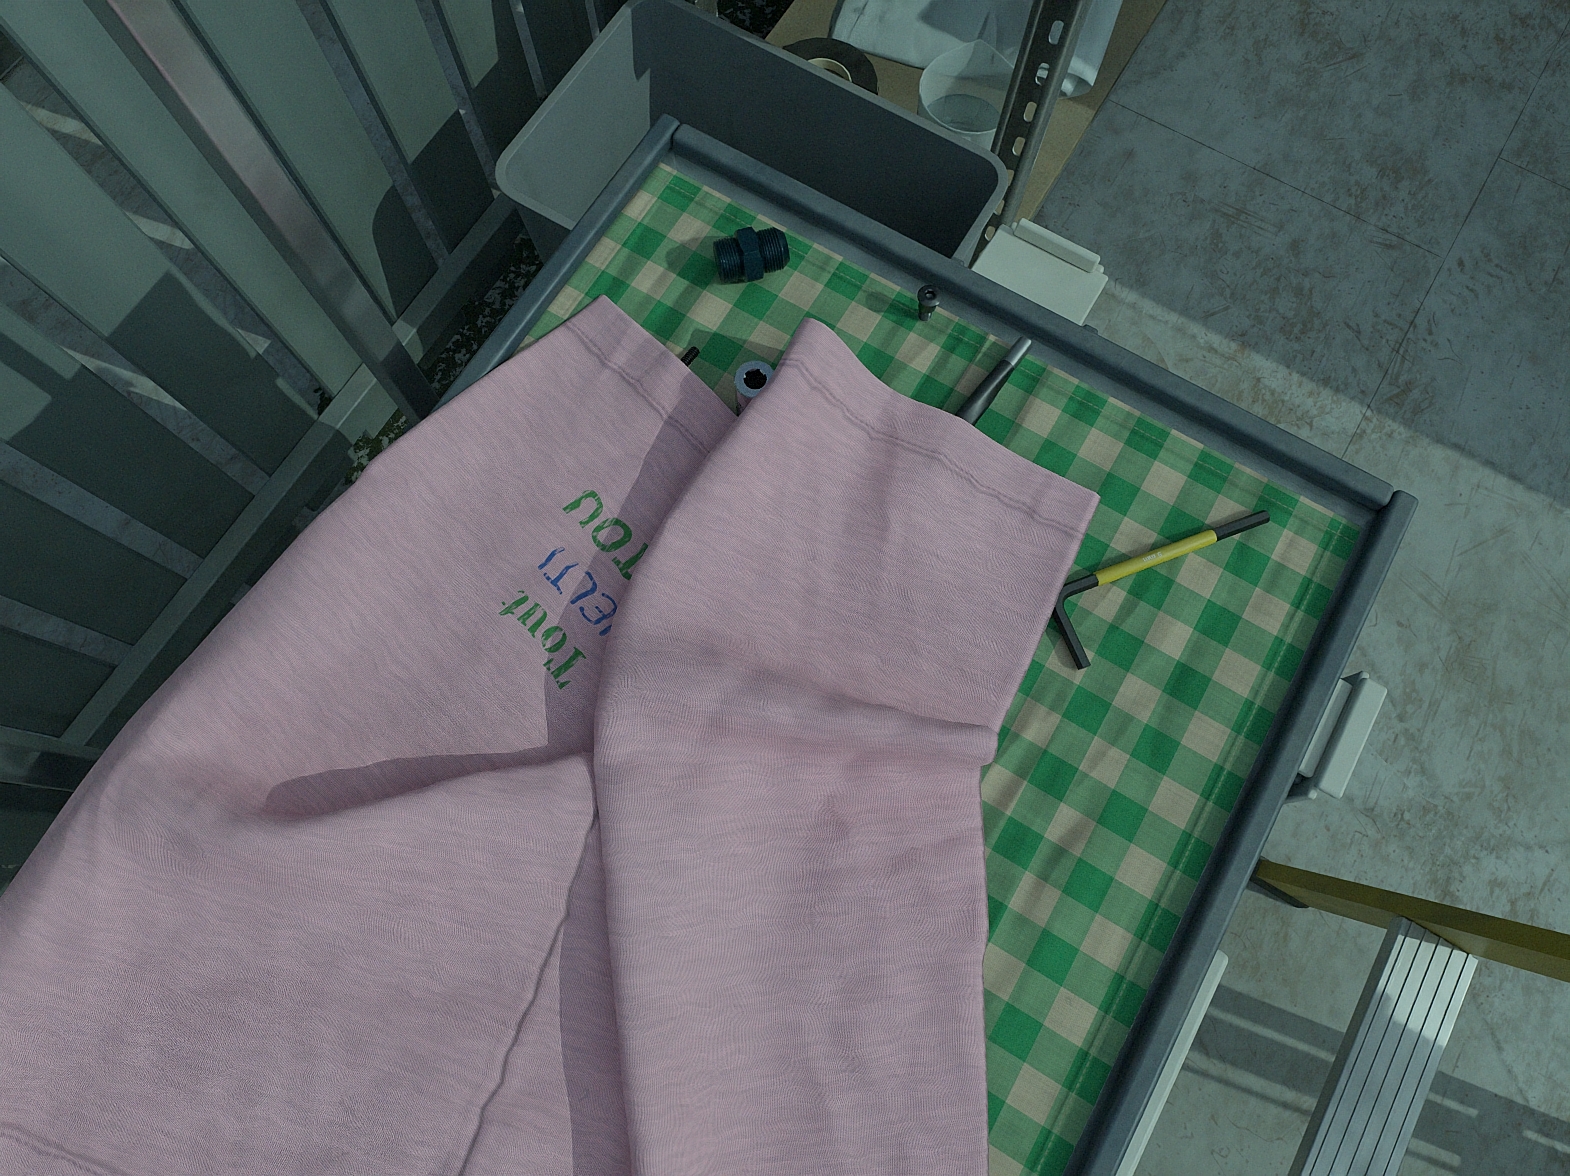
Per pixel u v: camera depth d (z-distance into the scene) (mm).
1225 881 385
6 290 1529
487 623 417
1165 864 395
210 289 1532
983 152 988
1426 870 1301
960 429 434
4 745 414
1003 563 426
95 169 1592
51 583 996
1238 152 1615
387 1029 373
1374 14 1696
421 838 368
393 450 428
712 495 410
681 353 457
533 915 380
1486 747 1346
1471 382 1501
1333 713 418
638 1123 343
